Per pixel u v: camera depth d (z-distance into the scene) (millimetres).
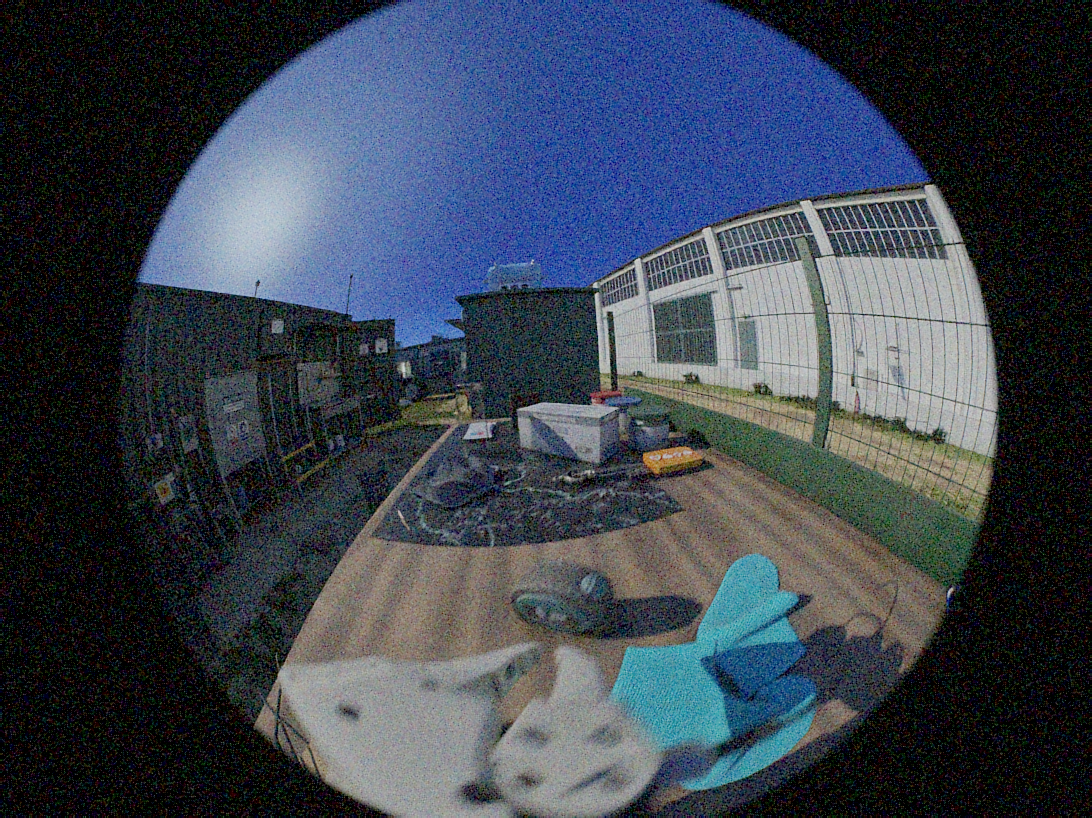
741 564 146
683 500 296
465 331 1112
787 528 160
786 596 56
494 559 219
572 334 1193
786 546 135
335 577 121
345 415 3335
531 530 271
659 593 153
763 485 270
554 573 130
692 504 282
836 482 130
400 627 101
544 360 1197
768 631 53
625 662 86
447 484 327
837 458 135
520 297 1120
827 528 109
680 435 566
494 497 351
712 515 246
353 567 151
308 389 2137
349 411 3485
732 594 116
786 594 58
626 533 251
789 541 139
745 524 205
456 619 131
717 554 178
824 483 155
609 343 2485
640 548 221
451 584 174
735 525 211
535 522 287
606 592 122
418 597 146
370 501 1417
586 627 110
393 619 107
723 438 421
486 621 135
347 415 3438
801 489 204
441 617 129
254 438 771
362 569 155
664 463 376
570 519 290
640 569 190
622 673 76
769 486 261
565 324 1178
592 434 444
